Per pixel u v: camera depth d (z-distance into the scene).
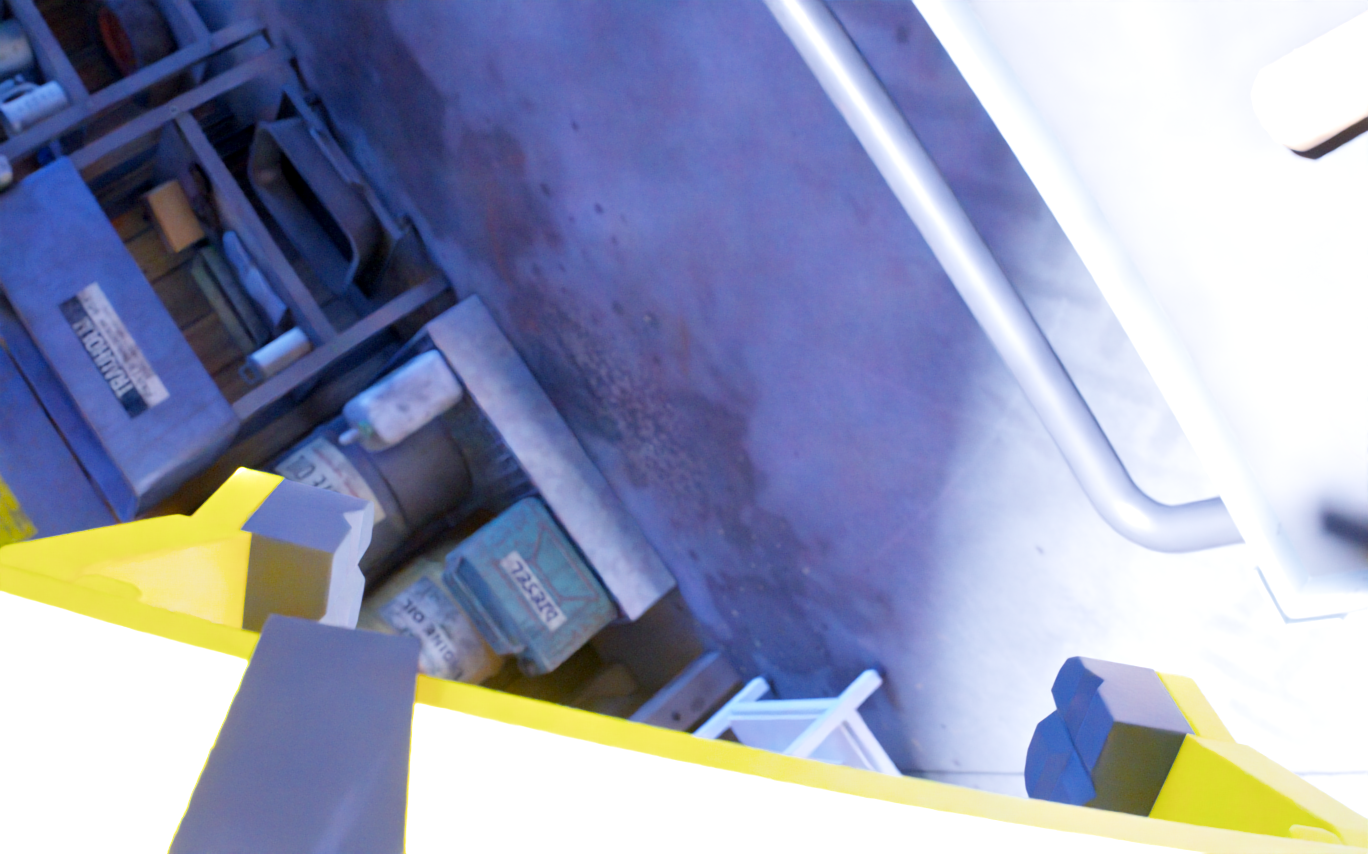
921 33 1.565
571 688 3.562
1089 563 1.909
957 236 0.592
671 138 2.055
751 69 1.828
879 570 2.341
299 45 2.817
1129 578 1.861
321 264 3.073
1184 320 0.525
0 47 2.653
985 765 2.459
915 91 1.631
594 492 2.917
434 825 0.068
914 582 2.281
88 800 0.061
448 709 0.079
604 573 2.891
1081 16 0.476
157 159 2.962
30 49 2.704
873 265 1.887
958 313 1.815
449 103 2.487
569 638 2.835
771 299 2.113
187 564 0.108
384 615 2.921
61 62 2.637
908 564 2.263
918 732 2.574
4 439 2.873
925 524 2.160
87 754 0.065
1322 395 0.492
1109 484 0.610
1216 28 0.435
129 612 0.080
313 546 0.115
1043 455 1.852
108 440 2.504
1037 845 0.079
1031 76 0.511
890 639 2.449
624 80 2.053
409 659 0.082
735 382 2.330
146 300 2.593
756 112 1.875
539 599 2.815
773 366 2.217
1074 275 1.616
